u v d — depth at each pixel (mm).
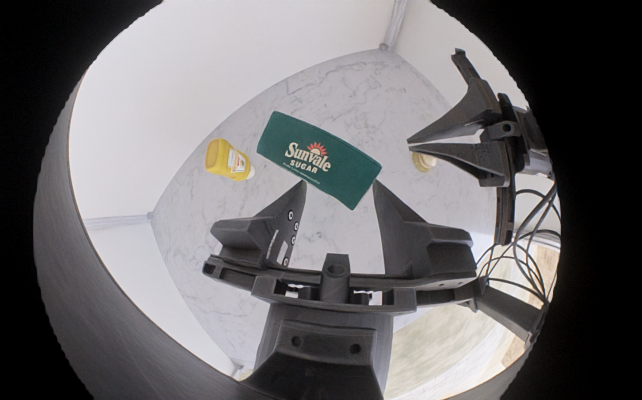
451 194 253
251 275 79
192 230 416
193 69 144
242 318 415
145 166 279
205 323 466
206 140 375
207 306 445
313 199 333
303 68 283
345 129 298
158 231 469
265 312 393
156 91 130
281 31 135
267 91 320
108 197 216
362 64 248
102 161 130
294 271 73
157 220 464
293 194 99
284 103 316
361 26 123
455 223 258
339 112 294
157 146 262
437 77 158
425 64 153
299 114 314
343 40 187
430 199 272
